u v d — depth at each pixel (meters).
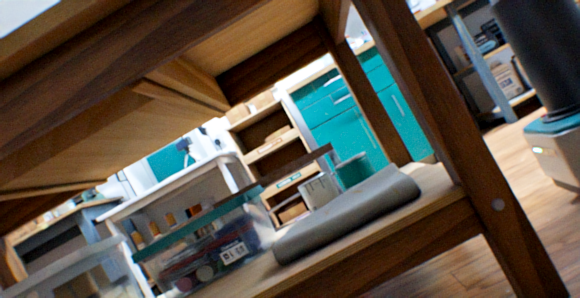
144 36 0.846
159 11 0.842
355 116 2.993
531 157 1.850
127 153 1.441
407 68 0.795
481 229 0.801
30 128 0.868
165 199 3.692
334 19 1.299
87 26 0.851
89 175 1.461
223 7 0.832
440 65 0.790
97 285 1.353
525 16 1.030
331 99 3.004
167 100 1.069
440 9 3.013
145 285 3.130
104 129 1.077
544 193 1.356
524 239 0.784
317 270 0.828
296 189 3.646
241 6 0.829
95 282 1.352
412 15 0.792
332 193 1.419
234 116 3.290
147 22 0.845
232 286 1.048
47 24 0.796
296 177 3.230
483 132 3.260
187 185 3.674
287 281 0.833
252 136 3.667
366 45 2.957
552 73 1.034
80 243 3.838
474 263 1.136
